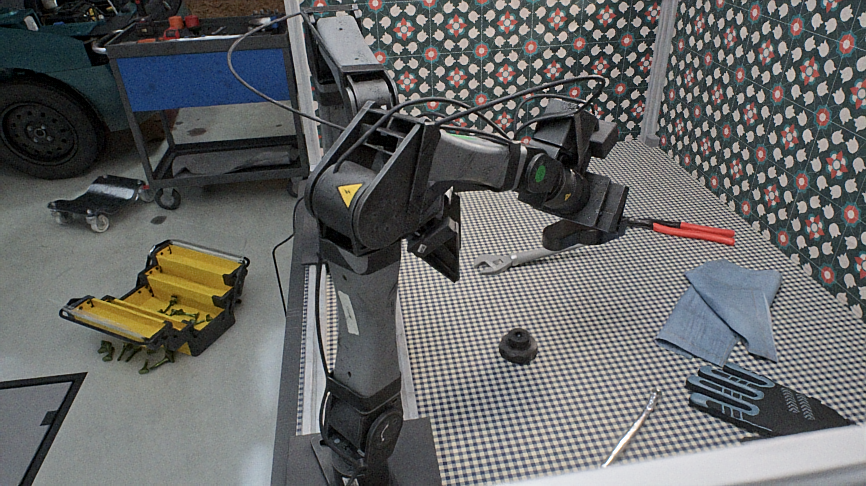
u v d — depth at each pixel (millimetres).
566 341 992
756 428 817
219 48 2669
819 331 996
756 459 136
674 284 1115
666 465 135
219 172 3070
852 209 1011
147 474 1749
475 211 1368
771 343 957
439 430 844
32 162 3364
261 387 2029
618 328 1016
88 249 2805
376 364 607
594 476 133
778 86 1156
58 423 1920
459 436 834
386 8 1398
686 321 997
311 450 777
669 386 902
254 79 2767
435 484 729
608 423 846
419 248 804
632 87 1601
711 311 1039
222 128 4069
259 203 3144
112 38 2847
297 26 1360
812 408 828
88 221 2860
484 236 1276
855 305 1027
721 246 1219
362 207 506
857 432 141
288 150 3294
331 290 1129
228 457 1791
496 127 631
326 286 1126
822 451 137
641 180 1476
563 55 1525
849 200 1016
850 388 888
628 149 1635
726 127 1332
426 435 792
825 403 866
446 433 839
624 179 1484
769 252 1196
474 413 868
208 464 1772
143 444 1841
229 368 2111
